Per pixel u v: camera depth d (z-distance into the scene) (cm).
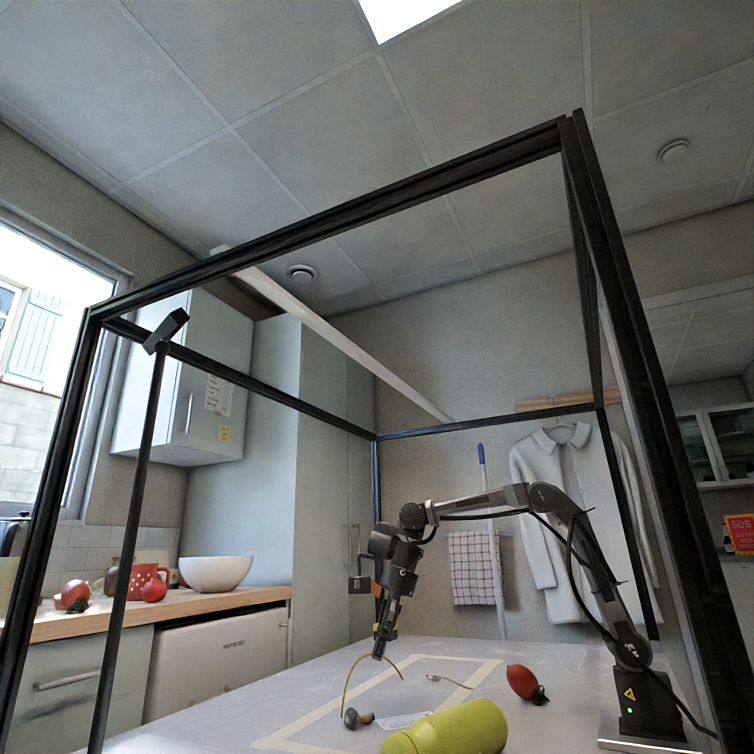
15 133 162.1
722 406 396.4
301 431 185.7
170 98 152.6
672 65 147.0
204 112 157.8
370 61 143.0
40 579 74.0
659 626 170.2
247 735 80.7
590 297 90.8
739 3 130.6
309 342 205.7
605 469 185.6
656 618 161.7
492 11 130.7
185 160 176.7
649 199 204.3
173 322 77.6
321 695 101.9
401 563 93.0
